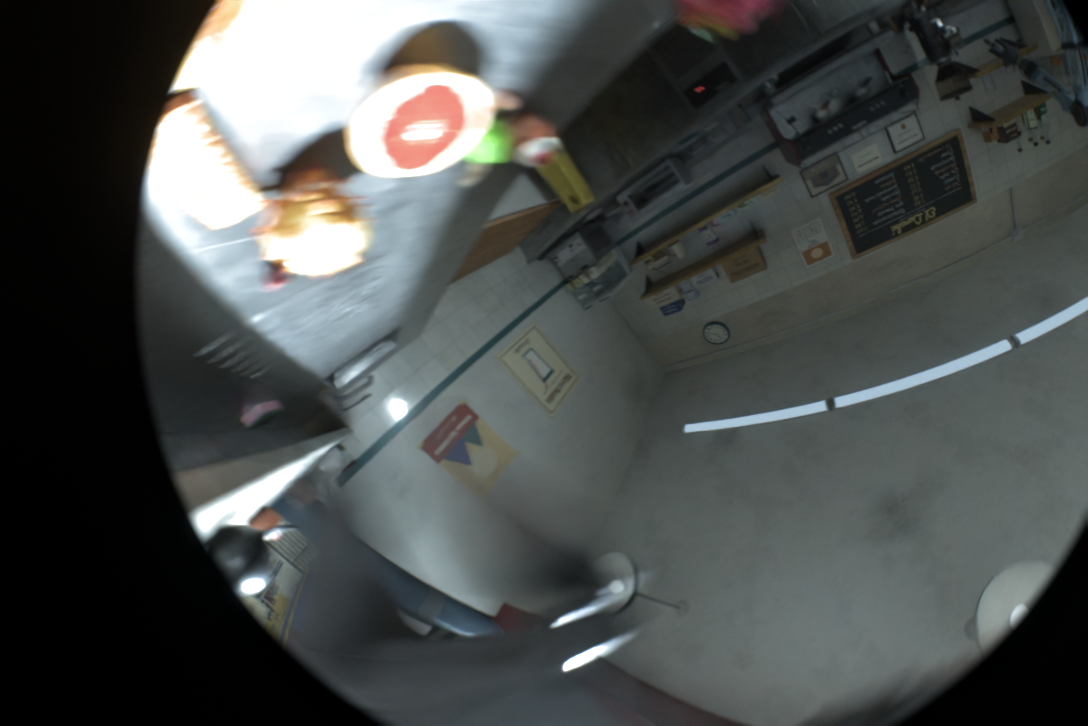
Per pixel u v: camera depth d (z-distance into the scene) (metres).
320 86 0.095
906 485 0.778
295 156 0.115
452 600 0.756
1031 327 0.696
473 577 0.884
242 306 0.142
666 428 2.207
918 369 1.161
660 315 2.631
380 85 0.113
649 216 2.172
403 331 0.881
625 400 2.353
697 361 2.762
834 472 1.078
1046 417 0.445
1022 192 0.911
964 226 1.234
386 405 0.992
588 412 1.988
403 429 1.012
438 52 0.149
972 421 0.736
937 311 1.317
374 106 0.113
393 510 0.800
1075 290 0.546
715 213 1.730
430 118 0.159
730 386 2.191
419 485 0.948
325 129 0.123
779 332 2.218
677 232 2.040
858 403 1.289
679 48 1.056
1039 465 0.370
